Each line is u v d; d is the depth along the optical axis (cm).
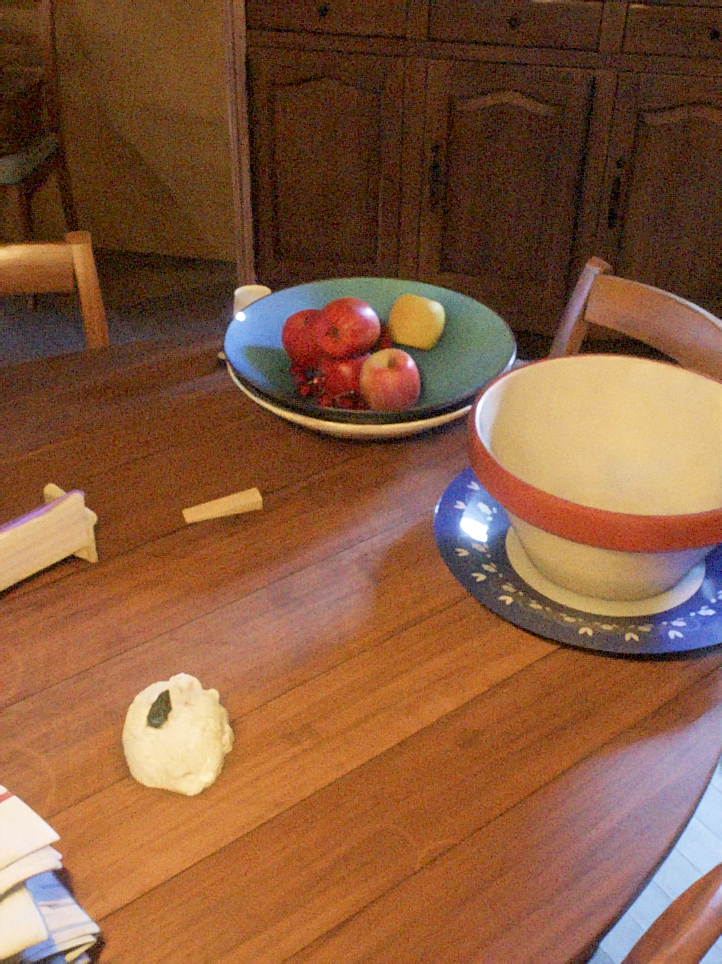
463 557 123.5
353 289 167.2
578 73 276.2
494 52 277.8
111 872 93.8
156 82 356.8
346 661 115.1
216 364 167.5
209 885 92.8
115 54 354.7
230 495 139.3
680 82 272.2
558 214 297.2
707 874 82.5
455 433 152.0
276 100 297.7
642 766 104.0
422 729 107.7
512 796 100.9
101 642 117.0
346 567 127.8
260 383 144.7
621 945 172.2
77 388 161.1
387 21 279.3
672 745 106.1
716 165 281.5
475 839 97.0
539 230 301.3
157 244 389.3
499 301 314.9
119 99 362.8
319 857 95.2
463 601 123.1
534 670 114.2
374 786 101.6
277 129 302.1
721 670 114.6
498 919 90.5
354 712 109.2
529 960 87.6
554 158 290.0
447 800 100.4
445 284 315.7
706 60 268.1
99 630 118.5
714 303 301.5
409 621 120.2
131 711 104.8
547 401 133.6
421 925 90.0
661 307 154.9
